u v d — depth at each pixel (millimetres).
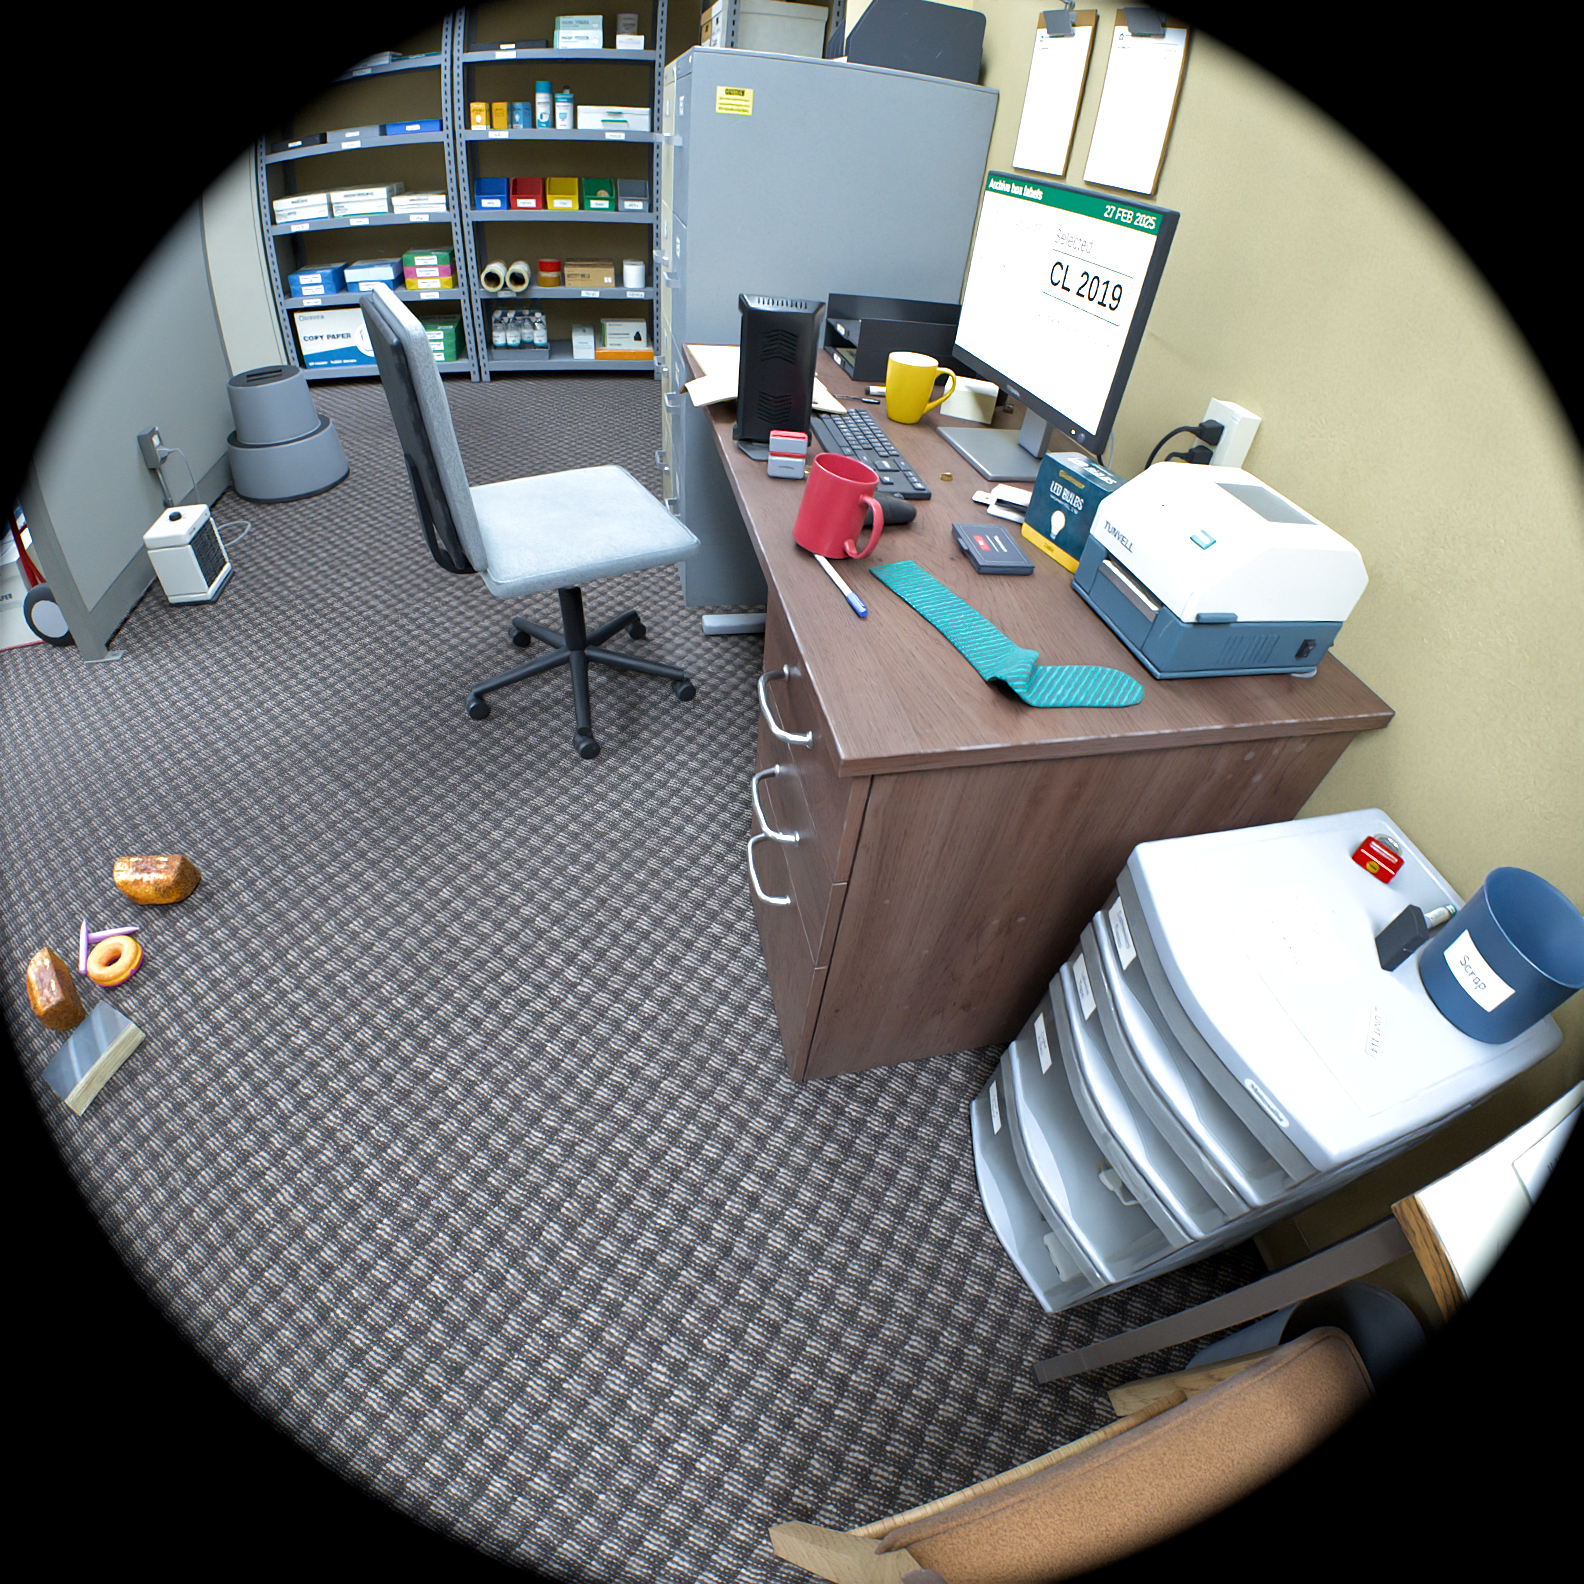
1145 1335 658
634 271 3365
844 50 1383
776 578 845
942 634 794
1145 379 1147
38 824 1324
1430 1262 358
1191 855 705
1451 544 706
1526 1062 555
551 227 3455
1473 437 658
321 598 2009
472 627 1971
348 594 2035
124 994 1108
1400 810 802
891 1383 875
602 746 1684
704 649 2005
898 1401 860
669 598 2176
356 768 1552
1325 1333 549
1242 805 865
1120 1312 954
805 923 929
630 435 3111
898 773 677
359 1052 1112
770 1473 788
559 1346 866
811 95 1348
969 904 873
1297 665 806
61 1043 1017
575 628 1695
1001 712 703
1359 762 853
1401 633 781
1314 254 801
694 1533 729
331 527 2315
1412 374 713
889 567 886
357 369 3306
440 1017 1175
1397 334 719
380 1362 815
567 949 1296
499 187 3153
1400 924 613
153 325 1847
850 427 1211
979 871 827
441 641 1912
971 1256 1000
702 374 1408
